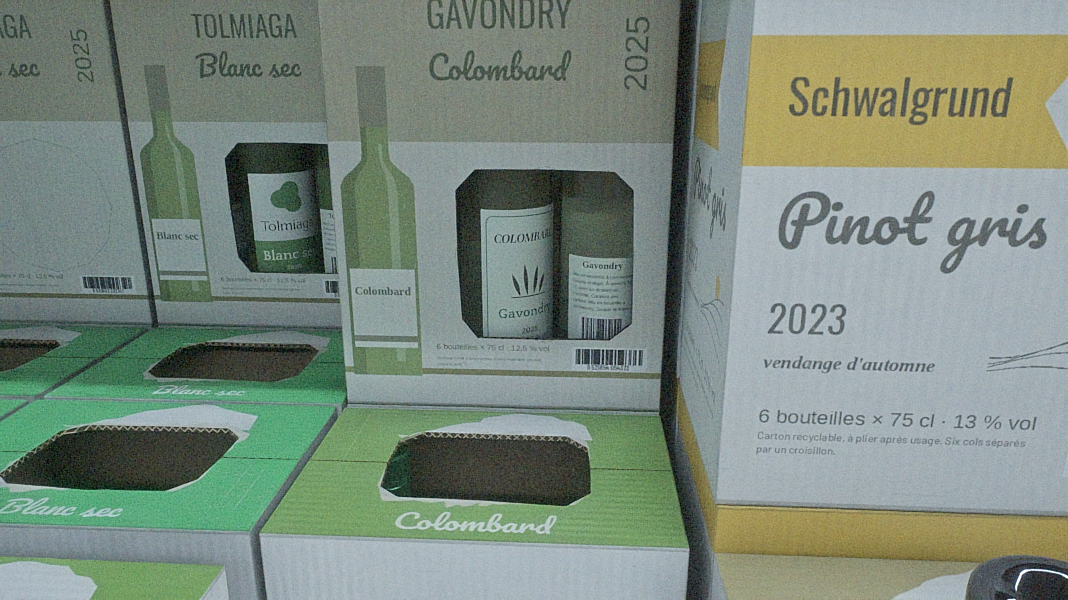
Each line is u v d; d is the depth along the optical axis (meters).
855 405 0.394
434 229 0.558
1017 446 0.395
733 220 0.377
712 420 0.426
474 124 0.534
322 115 0.712
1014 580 0.334
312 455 0.543
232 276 0.764
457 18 0.515
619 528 0.442
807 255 0.373
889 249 0.370
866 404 0.394
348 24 0.520
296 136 0.719
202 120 0.720
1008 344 0.380
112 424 0.569
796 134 0.357
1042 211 0.360
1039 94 0.345
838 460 0.404
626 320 0.580
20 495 0.475
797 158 0.360
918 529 0.413
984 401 0.389
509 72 0.523
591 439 0.546
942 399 0.390
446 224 0.556
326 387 0.633
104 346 0.725
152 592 0.388
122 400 0.614
